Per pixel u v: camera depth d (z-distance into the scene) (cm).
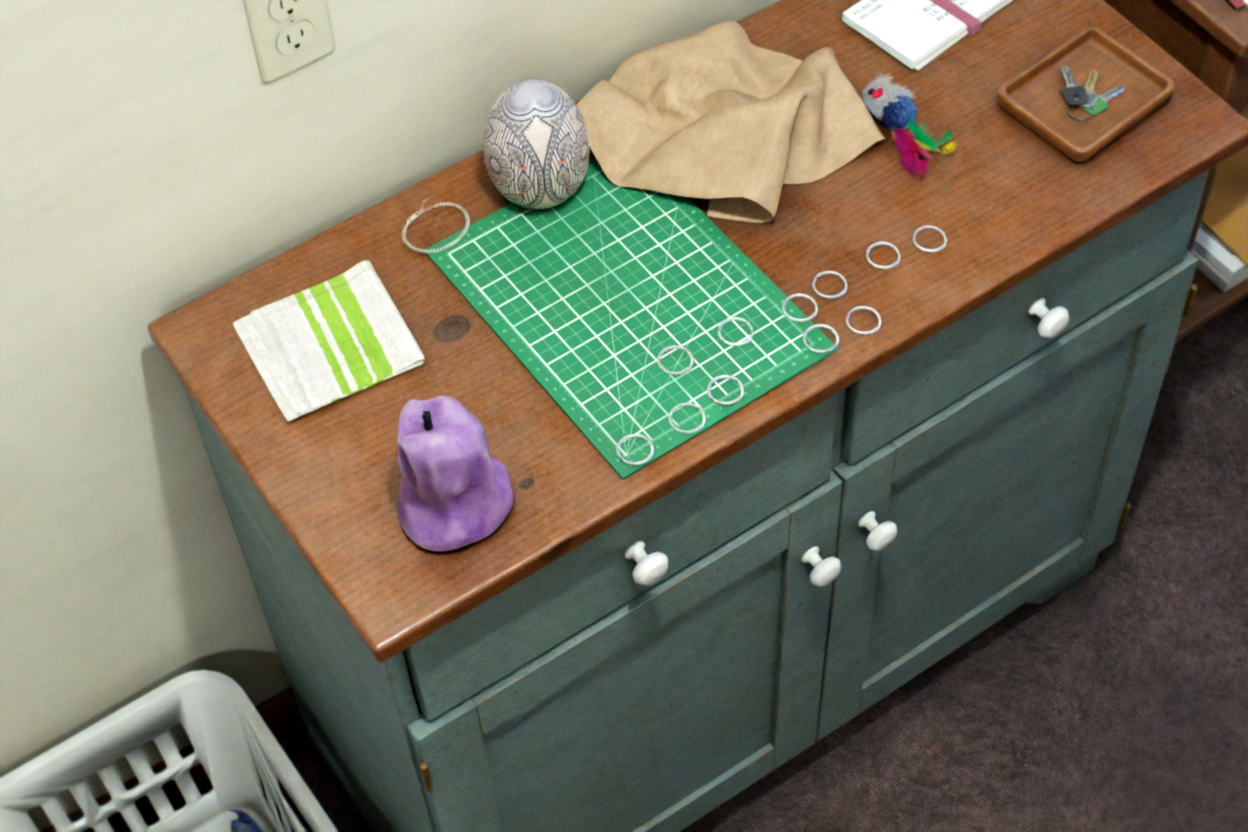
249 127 169.8
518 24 181.3
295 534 161.4
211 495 201.7
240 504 189.4
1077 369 203.9
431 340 172.6
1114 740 238.9
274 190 177.1
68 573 196.1
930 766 237.6
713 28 191.8
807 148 181.4
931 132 185.9
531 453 165.6
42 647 201.7
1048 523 229.1
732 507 178.2
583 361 170.6
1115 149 184.4
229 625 219.5
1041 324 185.2
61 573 195.5
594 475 164.2
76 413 181.1
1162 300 203.1
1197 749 237.8
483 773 183.9
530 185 175.2
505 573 159.0
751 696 211.3
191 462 196.2
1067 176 182.5
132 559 200.9
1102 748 238.3
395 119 180.2
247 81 166.0
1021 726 240.4
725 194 176.5
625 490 163.3
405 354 170.5
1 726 206.5
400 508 160.8
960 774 236.8
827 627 209.5
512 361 171.1
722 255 177.2
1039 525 227.8
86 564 196.9
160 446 191.6
